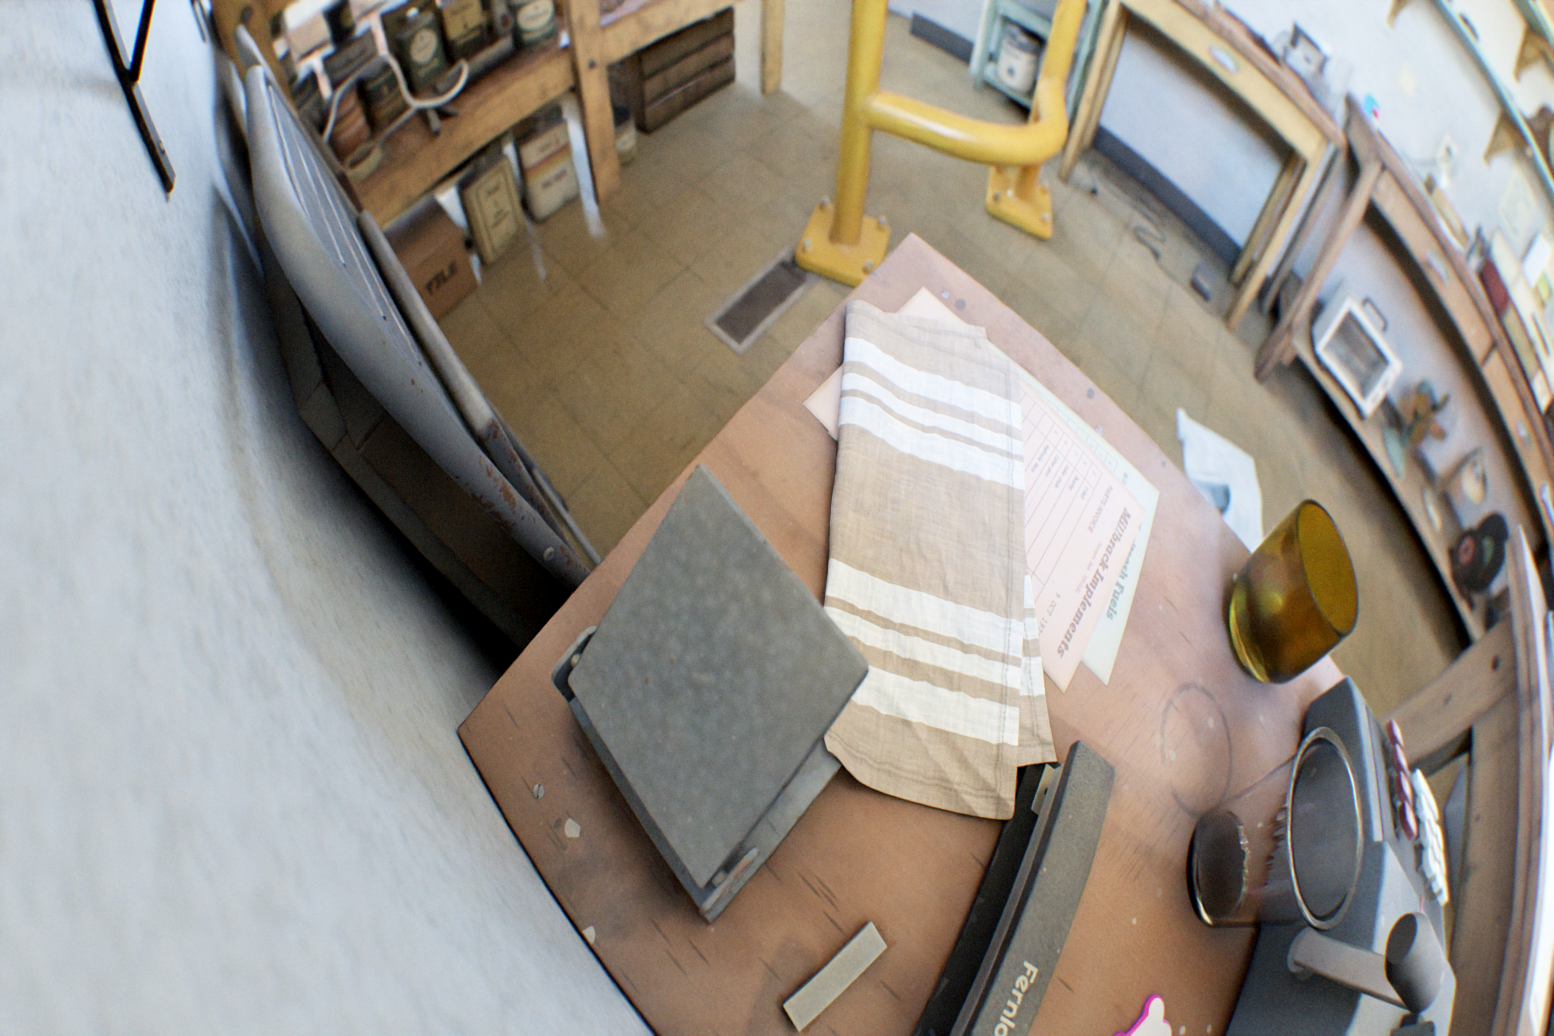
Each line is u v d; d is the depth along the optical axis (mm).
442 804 187
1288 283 1348
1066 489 335
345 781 122
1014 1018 176
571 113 1847
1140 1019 198
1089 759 221
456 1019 98
